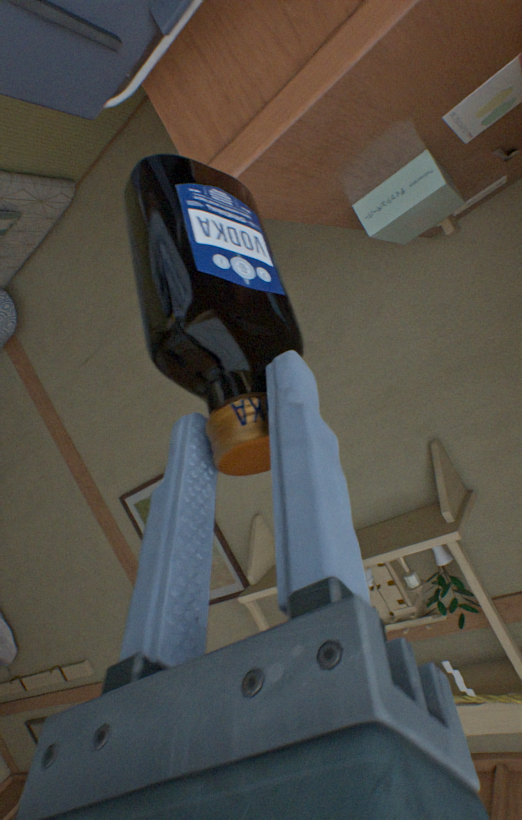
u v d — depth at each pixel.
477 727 1.340
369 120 0.490
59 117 1.537
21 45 0.342
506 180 1.099
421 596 1.604
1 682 3.293
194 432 0.189
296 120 0.420
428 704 0.097
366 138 0.526
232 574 2.005
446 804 0.073
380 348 1.486
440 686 0.099
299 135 0.446
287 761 0.074
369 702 0.073
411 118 0.537
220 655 0.096
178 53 0.461
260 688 0.086
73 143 1.672
